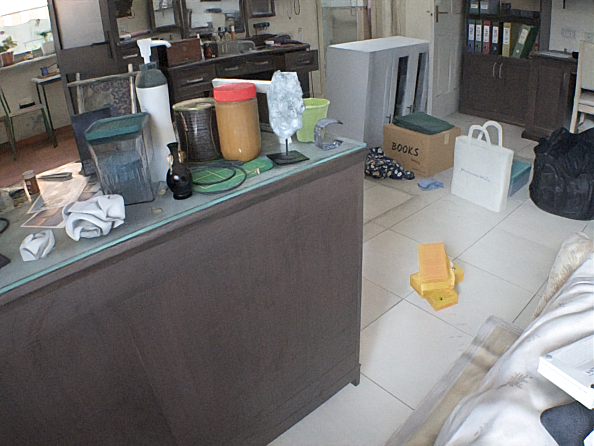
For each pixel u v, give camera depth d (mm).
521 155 2980
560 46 3283
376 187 2591
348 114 3023
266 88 870
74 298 594
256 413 998
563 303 801
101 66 2145
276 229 825
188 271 722
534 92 3114
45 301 563
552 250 1855
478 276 1736
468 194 2353
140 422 762
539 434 518
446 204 2337
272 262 851
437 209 2291
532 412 547
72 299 592
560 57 2805
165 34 3020
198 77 2872
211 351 824
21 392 575
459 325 1490
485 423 553
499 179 2138
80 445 682
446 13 3296
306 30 3873
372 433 1135
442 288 1450
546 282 1652
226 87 809
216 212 717
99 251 602
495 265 1794
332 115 3118
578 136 2162
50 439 635
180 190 705
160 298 700
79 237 600
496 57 3538
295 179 812
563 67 2831
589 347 620
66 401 637
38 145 4281
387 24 4563
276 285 883
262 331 905
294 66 3230
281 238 844
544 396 594
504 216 2175
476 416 588
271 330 923
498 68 3571
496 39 3475
